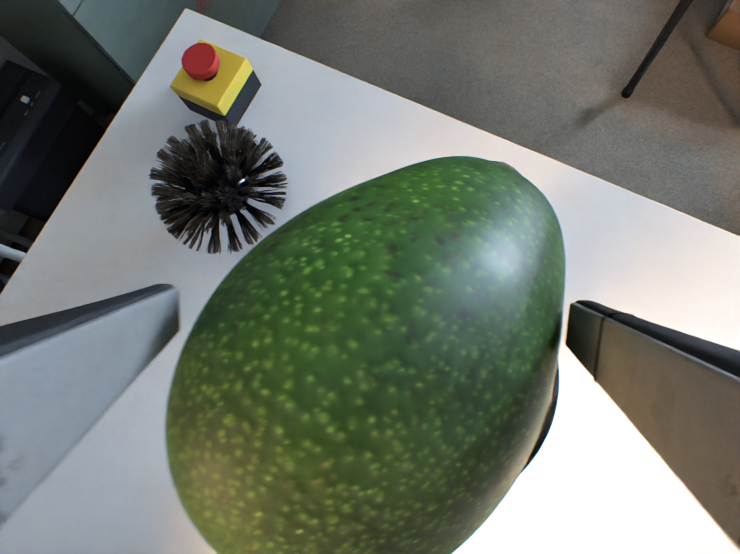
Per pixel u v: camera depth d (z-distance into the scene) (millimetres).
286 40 1579
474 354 79
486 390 79
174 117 653
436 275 82
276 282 82
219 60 582
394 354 75
